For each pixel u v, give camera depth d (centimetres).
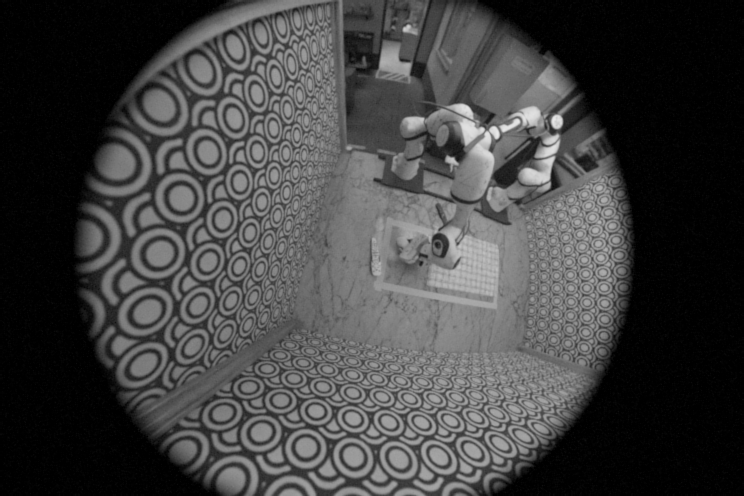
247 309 35.2
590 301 35.1
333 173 90.9
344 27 181.5
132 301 9.1
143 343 9.8
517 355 59.9
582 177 40.4
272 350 43.5
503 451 12.0
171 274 14.6
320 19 21.0
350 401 29.2
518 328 70.7
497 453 12.0
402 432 20.6
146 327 10.6
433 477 10.7
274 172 35.1
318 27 22.4
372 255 77.4
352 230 82.9
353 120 215.6
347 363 48.2
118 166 5.9
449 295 76.0
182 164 12.9
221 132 16.8
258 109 21.7
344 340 69.4
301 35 19.8
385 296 75.9
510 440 13.8
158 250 12.4
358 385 36.4
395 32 346.7
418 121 50.9
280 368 35.6
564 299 49.9
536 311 66.7
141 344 9.5
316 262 79.0
